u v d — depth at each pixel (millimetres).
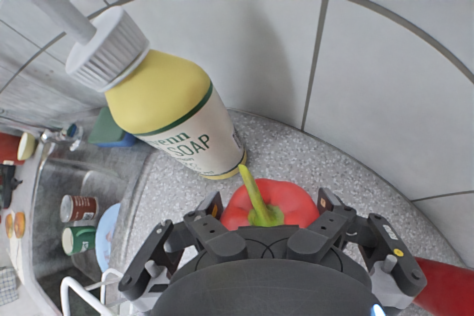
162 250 85
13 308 489
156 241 81
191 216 94
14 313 503
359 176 151
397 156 99
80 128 118
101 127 109
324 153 147
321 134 130
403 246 69
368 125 85
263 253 69
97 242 361
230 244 60
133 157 156
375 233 80
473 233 98
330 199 100
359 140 110
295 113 112
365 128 90
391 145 91
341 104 77
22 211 188
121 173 164
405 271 59
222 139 95
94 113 117
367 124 84
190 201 177
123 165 160
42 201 204
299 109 104
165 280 73
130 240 199
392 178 134
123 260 207
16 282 493
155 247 78
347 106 76
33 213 191
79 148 141
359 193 158
